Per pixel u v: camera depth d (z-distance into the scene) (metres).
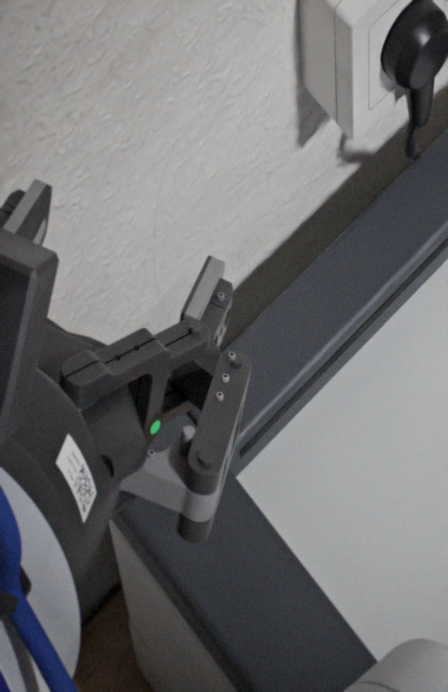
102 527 0.593
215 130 0.945
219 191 0.980
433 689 0.542
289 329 0.981
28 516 0.529
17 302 0.494
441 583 0.949
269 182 1.017
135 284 0.965
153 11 0.848
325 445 0.984
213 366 0.654
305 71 0.975
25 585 0.500
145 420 0.646
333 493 0.972
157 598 0.961
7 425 0.502
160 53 0.871
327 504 0.969
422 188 1.021
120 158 0.892
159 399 0.646
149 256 0.961
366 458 0.981
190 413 0.961
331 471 0.977
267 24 0.929
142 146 0.901
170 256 0.977
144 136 0.898
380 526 0.964
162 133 0.908
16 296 0.494
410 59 0.934
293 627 0.906
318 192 1.067
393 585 0.949
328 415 0.992
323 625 0.906
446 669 0.546
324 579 0.950
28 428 0.561
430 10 0.938
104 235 0.917
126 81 0.861
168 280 0.989
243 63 0.931
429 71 0.949
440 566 0.954
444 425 0.990
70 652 0.541
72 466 0.569
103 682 1.104
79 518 0.569
